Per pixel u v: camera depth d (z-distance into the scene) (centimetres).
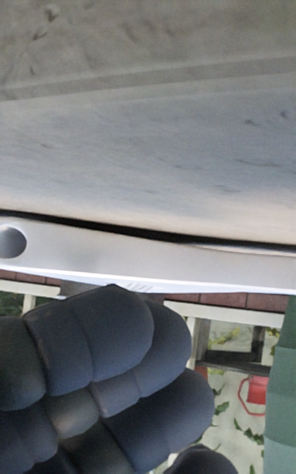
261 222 15.0
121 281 19.5
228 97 7.2
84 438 12.3
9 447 10.7
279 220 14.4
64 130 9.2
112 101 8.0
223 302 304.8
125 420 12.4
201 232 18.2
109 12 7.8
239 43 6.8
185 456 13.3
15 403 9.6
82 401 11.1
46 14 8.4
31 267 18.5
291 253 20.3
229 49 6.9
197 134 8.5
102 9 7.9
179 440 12.5
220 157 9.5
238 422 529.9
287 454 210.8
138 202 14.6
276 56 6.6
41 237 18.6
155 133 8.7
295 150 8.6
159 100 7.7
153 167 10.8
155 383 11.6
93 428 12.4
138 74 7.6
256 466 515.1
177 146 9.2
